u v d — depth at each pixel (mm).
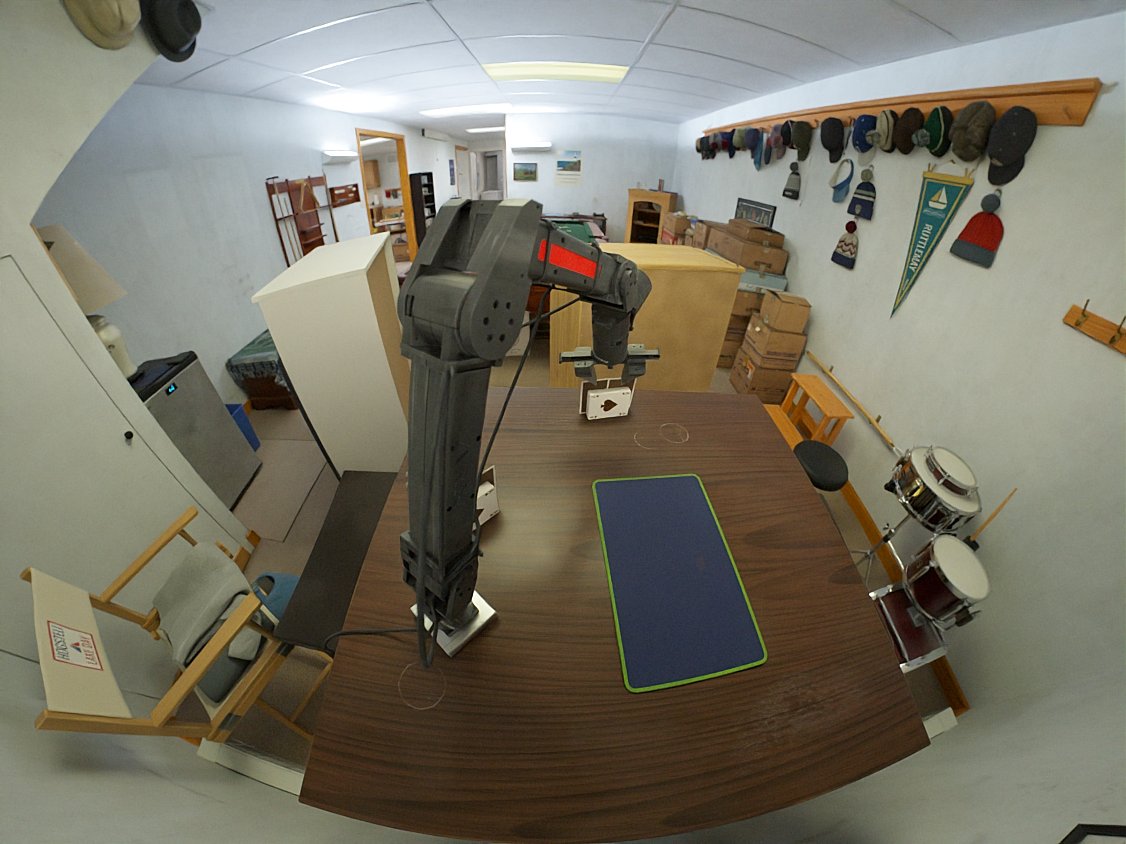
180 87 886
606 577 472
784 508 565
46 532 395
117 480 629
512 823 231
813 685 332
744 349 2315
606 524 538
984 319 806
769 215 2272
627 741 304
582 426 720
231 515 1157
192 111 1028
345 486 755
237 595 679
